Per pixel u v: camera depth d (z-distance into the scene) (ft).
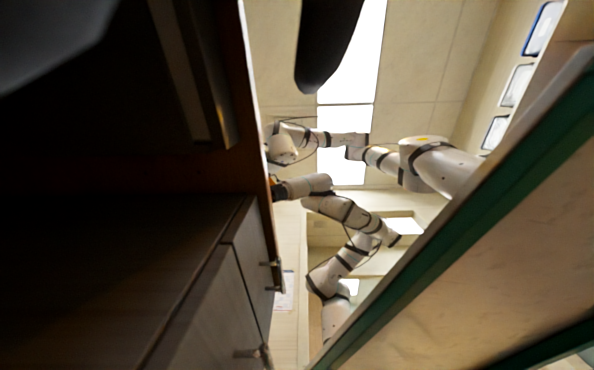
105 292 0.603
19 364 0.438
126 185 1.239
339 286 2.889
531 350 1.229
